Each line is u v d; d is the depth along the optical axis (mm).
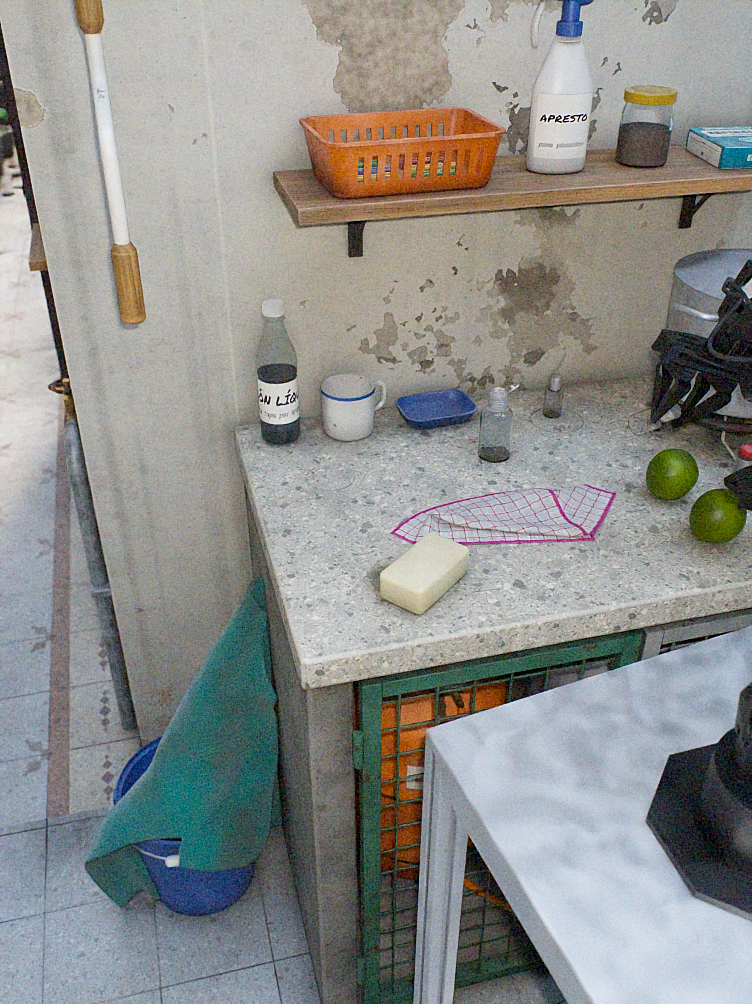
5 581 2592
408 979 1619
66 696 2231
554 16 1332
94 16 1013
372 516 1333
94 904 1781
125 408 1493
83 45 1205
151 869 1697
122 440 1522
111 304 1397
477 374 1622
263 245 1406
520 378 1649
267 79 1283
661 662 1080
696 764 945
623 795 925
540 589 1198
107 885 1712
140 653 1769
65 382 1814
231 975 1666
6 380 3614
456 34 1312
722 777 840
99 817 1946
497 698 1603
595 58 1378
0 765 2059
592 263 1561
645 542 1281
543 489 1362
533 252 1523
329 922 1438
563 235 1520
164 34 1222
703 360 1086
